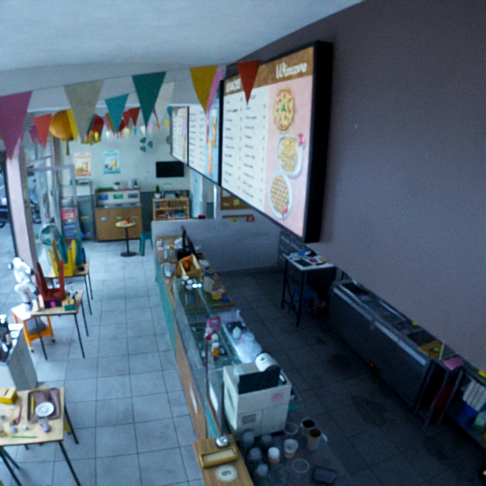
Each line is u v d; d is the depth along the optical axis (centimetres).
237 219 638.6
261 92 137.4
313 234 114.4
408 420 317.2
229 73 195.5
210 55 168.3
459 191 60.5
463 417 283.1
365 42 81.0
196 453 176.6
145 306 547.2
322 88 98.8
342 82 93.9
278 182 129.8
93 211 839.1
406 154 73.8
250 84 128.8
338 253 105.4
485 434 251.8
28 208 530.5
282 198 127.6
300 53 103.3
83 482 242.1
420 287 72.9
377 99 80.7
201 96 117.3
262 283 642.9
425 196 69.7
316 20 101.1
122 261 722.5
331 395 363.3
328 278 596.0
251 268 684.4
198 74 113.2
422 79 65.3
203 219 624.8
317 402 353.4
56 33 108.7
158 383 377.8
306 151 107.4
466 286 60.2
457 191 61.0
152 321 505.6
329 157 105.6
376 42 77.0
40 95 173.7
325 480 171.1
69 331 463.5
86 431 298.4
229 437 189.2
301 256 516.8
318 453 194.9
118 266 696.2
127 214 827.9
